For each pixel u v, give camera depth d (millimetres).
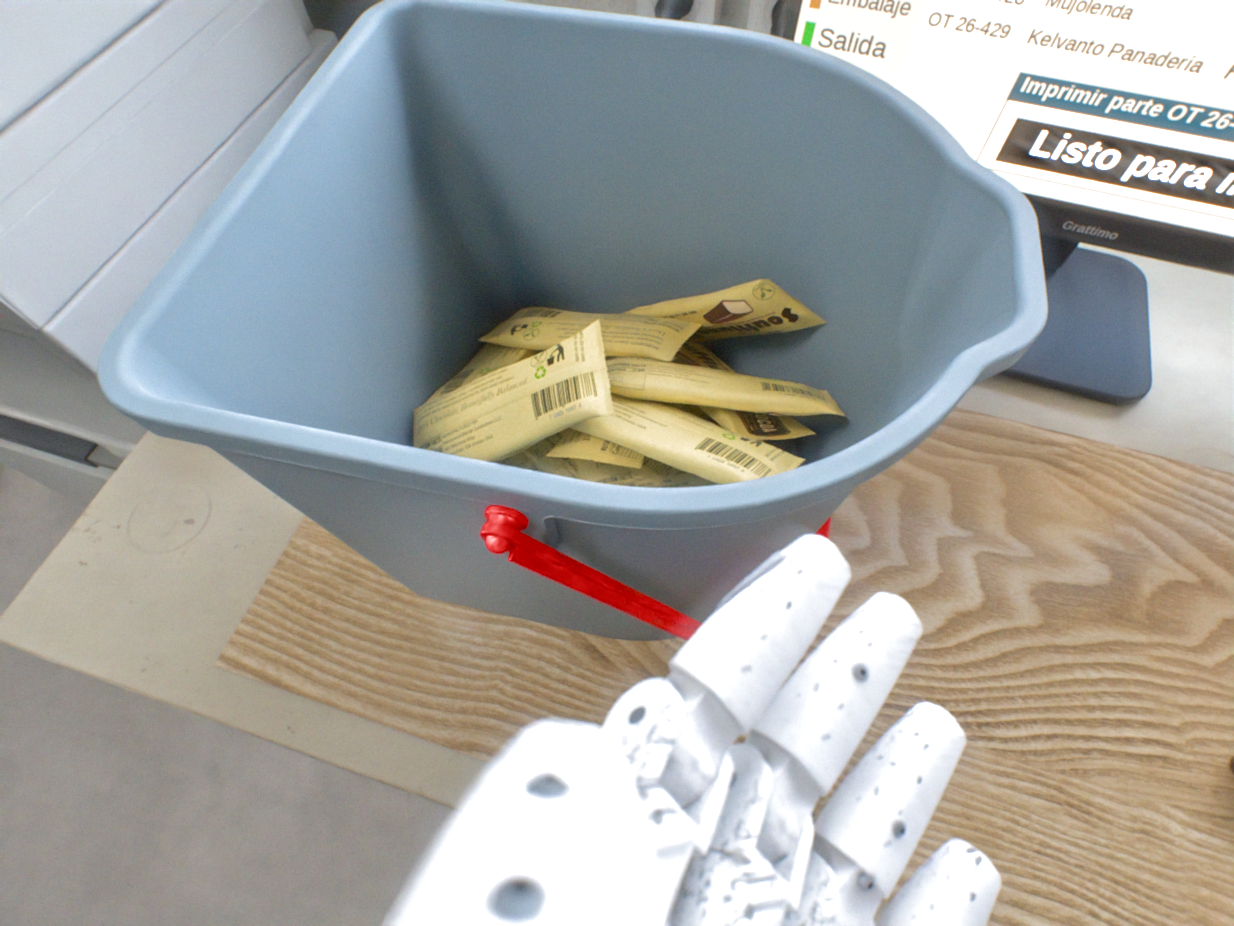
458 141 431
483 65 385
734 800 89
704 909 79
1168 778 407
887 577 471
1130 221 476
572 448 396
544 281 527
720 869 82
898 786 100
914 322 335
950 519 494
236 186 285
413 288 426
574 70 376
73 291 565
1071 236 498
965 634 451
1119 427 535
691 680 87
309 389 343
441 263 456
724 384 398
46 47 498
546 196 456
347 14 829
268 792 1075
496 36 369
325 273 342
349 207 353
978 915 101
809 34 448
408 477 220
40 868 1023
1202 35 381
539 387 377
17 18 476
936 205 308
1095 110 428
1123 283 595
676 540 256
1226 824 395
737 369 545
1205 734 419
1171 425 536
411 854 1032
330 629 454
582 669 440
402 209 401
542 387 376
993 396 551
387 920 989
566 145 418
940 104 456
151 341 252
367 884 1012
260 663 442
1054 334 566
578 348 373
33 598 467
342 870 1021
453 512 270
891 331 356
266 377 312
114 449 819
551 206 462
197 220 664
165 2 579
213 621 458
